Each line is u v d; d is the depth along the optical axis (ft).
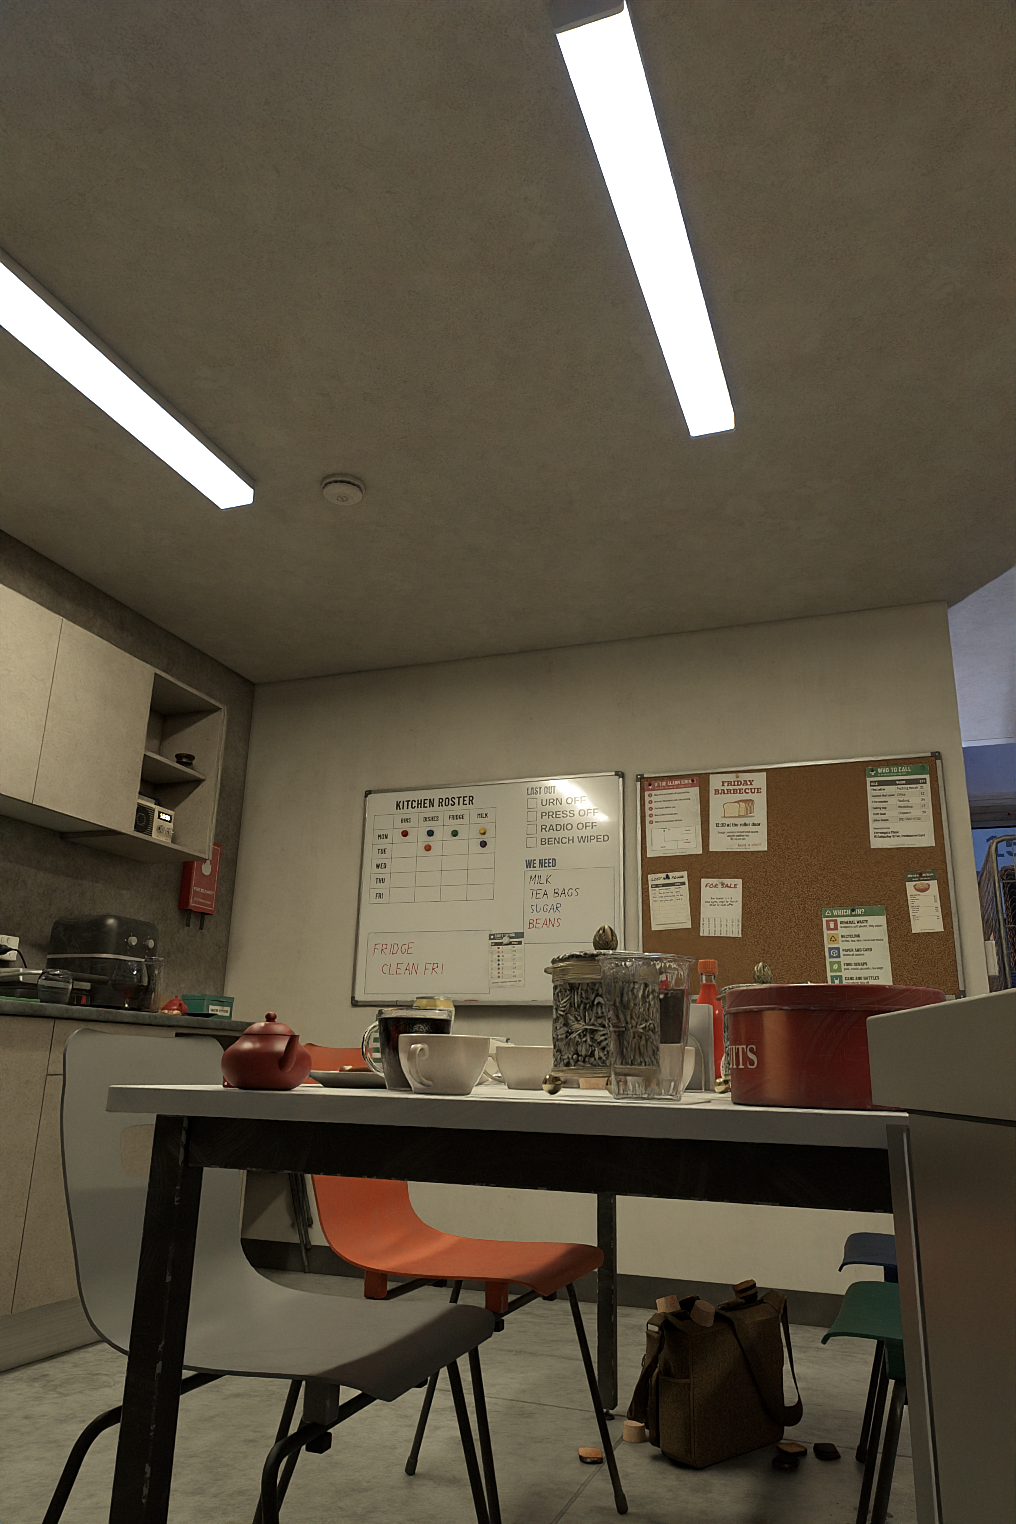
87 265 7.560
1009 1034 1.415
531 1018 12.814
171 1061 5.016
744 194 6.805
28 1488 6.221
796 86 6.054
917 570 11.756
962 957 11.299
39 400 9.126
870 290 7.604
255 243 7.317
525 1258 6.011
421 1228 6.608
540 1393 8.312
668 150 6.495
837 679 12.666
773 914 12.095
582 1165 2.963
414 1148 3.152
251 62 5.995
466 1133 3.109
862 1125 2.598
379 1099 3.072
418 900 13.779
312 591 12.667
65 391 8.993
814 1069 2.880
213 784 13.060
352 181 6.783
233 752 15.169
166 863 13.564
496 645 14.135
